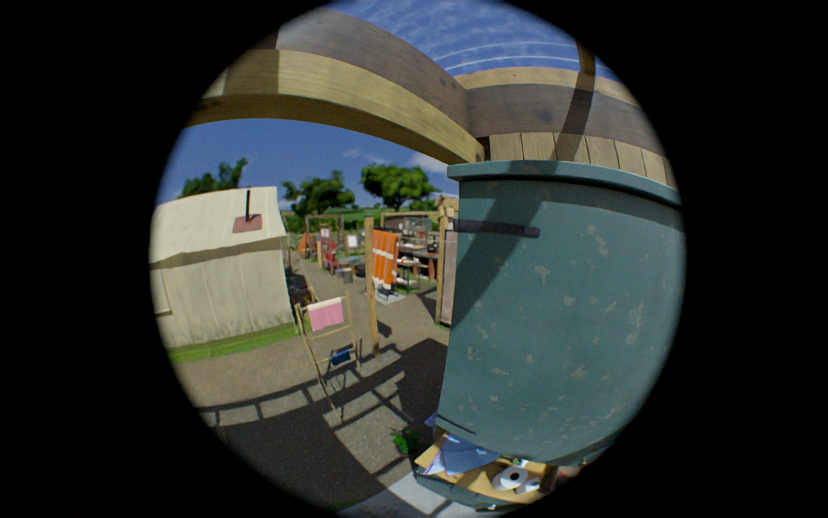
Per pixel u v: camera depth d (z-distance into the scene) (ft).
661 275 0.232
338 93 0.507
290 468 1.384
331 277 18.852
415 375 6.583
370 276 6.793
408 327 10.371
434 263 18.914
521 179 0.737
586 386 0.495
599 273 0.506
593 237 0.515
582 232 0.549
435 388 5.871
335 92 0.495
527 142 1.208
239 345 5.705
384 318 11.284
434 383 6.144
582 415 0.454
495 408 0.887
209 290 4.642
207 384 2.189
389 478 2.092
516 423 0.772
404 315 11.796
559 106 0.893
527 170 0.634
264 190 10.085
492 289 0.873
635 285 0.362
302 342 7.754
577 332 0.580
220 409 1.703
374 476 2.094
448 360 1.112
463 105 1.469
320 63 0.374
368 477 2.021
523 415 0.745
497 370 0.879
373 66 0.668
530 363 0.745
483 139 1.560
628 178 0.309
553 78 0.781
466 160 1.336
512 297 0.805
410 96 0.792
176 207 3.442
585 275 0.556
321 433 3.211
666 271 0.203
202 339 3.818
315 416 3.820
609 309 0.466
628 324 0.375
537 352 0.721
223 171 37.529
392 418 4.407
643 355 0.254
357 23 0.391
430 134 0.972
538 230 0.683
